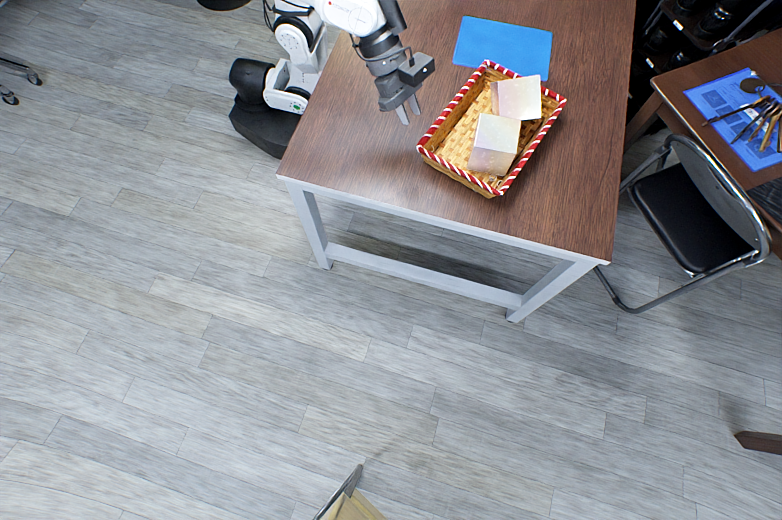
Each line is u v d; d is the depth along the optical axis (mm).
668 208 1462
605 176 1141
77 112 2135
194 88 2202
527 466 1569
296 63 1595
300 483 1535
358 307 1782
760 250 1161
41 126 2099
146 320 1747
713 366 1716
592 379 1690
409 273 1606
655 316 1791
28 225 1897
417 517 1501
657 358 1725
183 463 1551
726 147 1245
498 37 1321
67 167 2013
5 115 2116
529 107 1087
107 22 2371
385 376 1679
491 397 1658
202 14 2406
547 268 1863
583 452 1589
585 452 1589
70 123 2109
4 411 1611
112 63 2260
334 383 1666
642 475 1562
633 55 1952
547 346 1736
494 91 1123
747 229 1172
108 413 1609
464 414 1633
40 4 2396
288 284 1815
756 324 1785
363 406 1637
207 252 1863
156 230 1898
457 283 1594
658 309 1802
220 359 1694
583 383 1684
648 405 1656
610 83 1263
